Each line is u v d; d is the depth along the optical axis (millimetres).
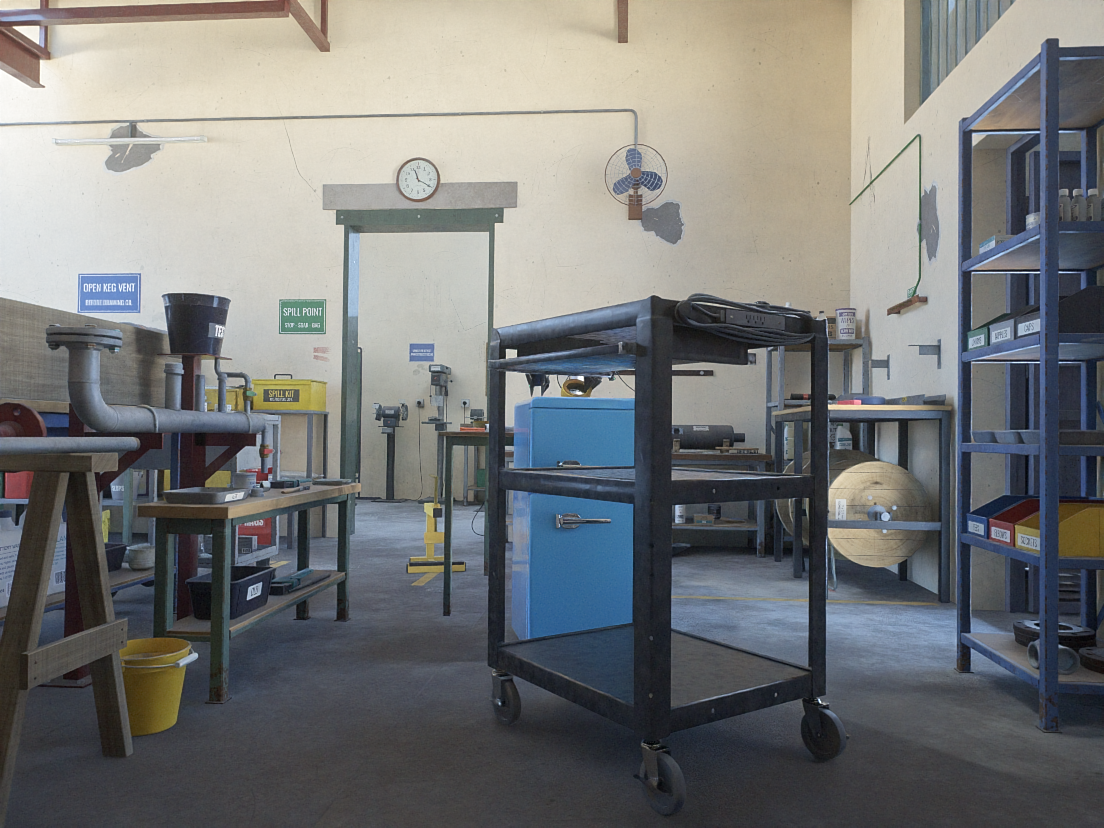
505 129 6014
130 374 3093
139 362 3150
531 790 1791
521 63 6012
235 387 5825
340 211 6107
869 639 3173
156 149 6244
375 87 6105
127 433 2519
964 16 4463
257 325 6150
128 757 1946
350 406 6164
